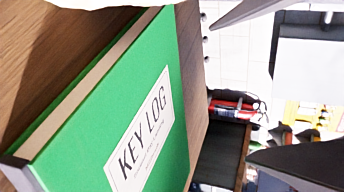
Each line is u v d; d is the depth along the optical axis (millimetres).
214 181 2234
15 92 135
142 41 213
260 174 3046
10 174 131
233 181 2210
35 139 141
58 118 151
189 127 454
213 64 2215
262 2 111
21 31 133
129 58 197
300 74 1823
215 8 1877
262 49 1980
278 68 1845
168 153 306
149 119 244
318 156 134
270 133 2523
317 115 2223
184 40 371
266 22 1831
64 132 143
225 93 2392
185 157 377
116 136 194
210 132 2570
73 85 171
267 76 2129
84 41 179
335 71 1726
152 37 229
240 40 1987
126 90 199
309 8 1523
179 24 345
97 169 176
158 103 259
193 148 499
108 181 191
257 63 2076
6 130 132
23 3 132
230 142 2464
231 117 2578
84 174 164
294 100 1988
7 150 133
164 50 257
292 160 137
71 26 166
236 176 2235
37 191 134
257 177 3132
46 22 147
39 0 141
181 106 330
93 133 167
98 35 192
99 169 178
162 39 249
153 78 241
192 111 459
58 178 143
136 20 235
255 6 115
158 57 246
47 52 151
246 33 1933
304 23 1754
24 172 125
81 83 174
